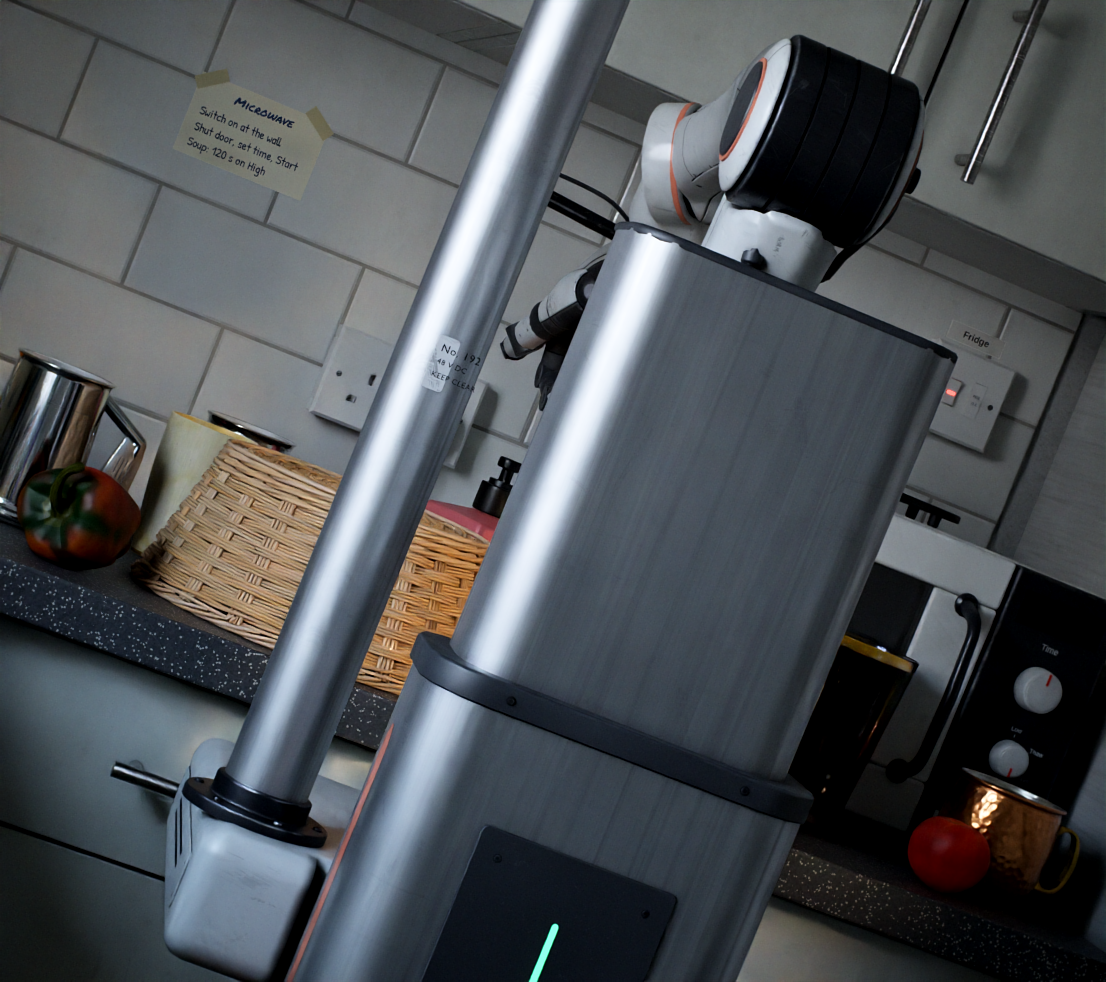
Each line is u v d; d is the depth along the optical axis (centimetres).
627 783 152.4
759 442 153.1
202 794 164.2
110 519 202.7
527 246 164.9
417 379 163.6
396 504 164.1
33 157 253.8
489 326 164.5
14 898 204.3
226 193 257.7
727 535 153.4
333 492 207.3
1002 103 233.1
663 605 153.3
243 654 201.3
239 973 160.7
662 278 151.7
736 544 153.5
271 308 259.9
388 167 260.4
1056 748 240.3
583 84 163.6
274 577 206.0
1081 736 247.6
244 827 162.9
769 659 154.3
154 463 230.1
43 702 202.9
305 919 163.5
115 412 221.6
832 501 153.9
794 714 155.2
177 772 205.5
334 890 154.4
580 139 263.8
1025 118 238.2
